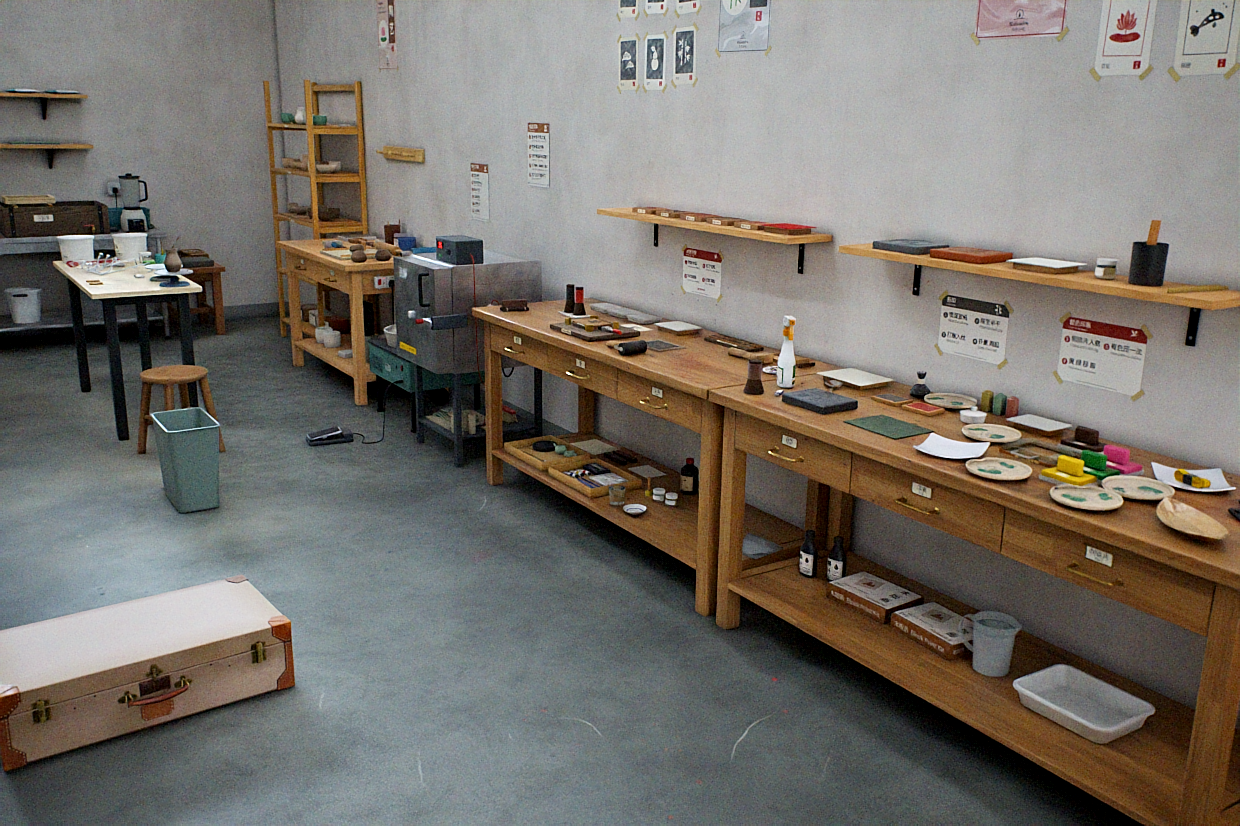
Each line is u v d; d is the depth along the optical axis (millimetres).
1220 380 2774
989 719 2854
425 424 5577
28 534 4430
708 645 3590
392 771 2890
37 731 2900
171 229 8449
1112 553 2452
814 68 3798
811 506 3984
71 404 6316
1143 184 2873
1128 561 2422
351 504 4807
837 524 3883
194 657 3103
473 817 2709
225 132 8497
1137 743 2760
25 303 7628
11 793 2787
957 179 3358
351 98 7416
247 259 8798
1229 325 2738
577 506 4822
